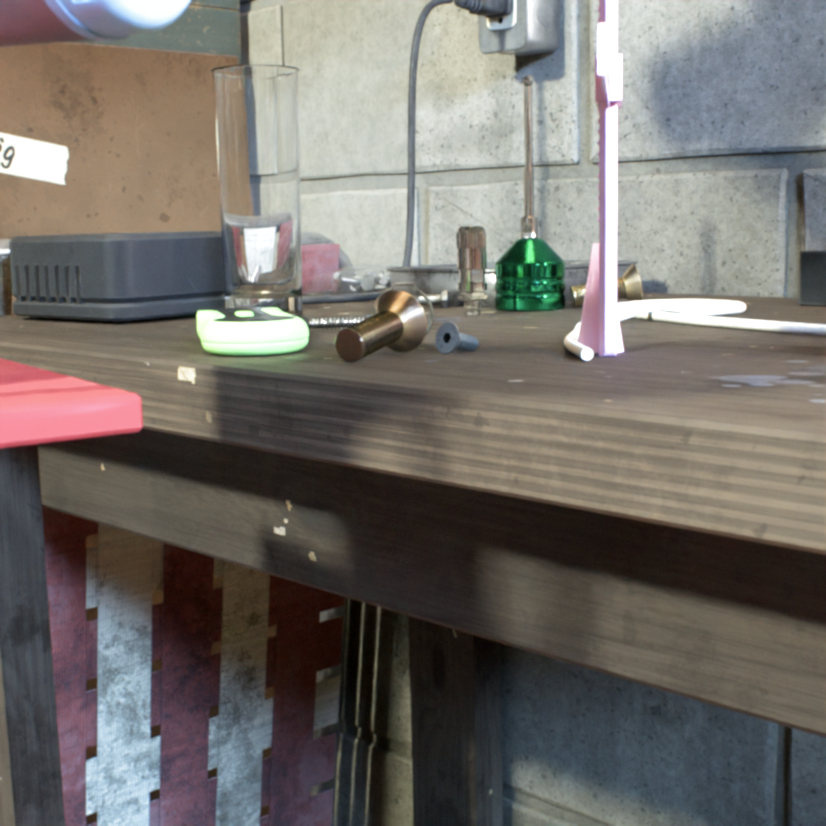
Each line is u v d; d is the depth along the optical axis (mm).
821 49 929
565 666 1184
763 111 970
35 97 1228
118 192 1298
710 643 485
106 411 389
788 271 977
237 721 1221
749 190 987
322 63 1327
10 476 848
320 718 1304
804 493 373
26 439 376
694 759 1090
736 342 638
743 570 471
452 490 577
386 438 503
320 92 1335
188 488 732
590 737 1172
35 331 803
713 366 540
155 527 763
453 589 584
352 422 517
